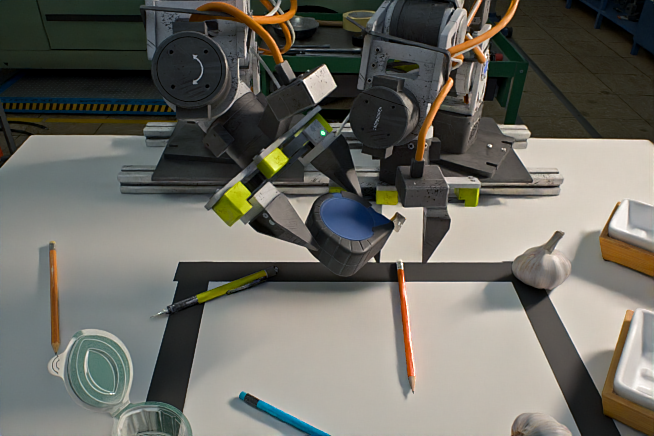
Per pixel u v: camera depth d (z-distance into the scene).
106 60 3.124
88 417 0.462
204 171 0.738
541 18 5.132
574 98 3.490
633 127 3.144
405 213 0.728
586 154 0.880
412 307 0.581
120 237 0.673
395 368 0.513
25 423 0.455
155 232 0.683
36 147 0.864
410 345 0.528
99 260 0.635
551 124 3.150
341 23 1.777
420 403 0.481
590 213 0.737
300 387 0.493
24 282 0.601
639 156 0.878
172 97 0.403
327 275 0.621
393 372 0.509
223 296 0.590
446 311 0.577
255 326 0.554
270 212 0.449
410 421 0.466
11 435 0.446
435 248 0.602
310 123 0.536
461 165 0.749
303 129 0.545
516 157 0.789
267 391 0.489
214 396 0.483
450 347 0.536
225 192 0.447
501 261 0.648
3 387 0.485
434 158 0.575
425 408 0.477
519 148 0.890
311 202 0.746
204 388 0.490
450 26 0.494
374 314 0.572
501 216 0.727
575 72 3.901
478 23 0.664
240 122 0.472
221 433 0.453
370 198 0.602
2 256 0.637
